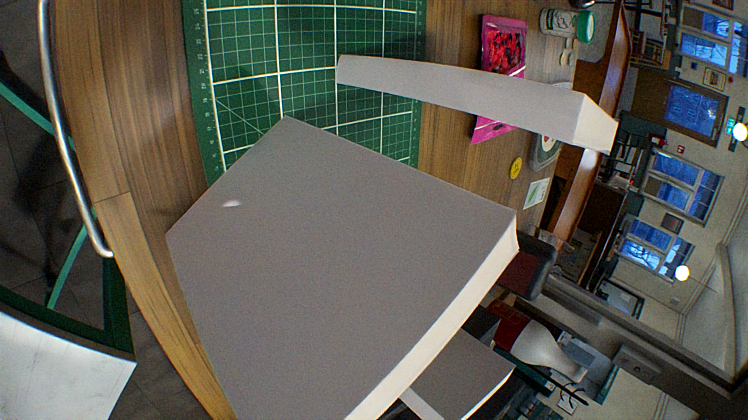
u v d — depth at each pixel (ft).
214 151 0.693
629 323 3.544
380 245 0.421
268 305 0.431
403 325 0.342
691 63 12.916
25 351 0.565
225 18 0.580
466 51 1.124
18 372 0.546
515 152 1.714
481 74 0.513
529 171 1.961
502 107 0.492
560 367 1.625
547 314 4.331
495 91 0.495
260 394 0.347
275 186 0.601
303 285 0.429
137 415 3.876
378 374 0.316
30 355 0.580
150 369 3.841
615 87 4.768
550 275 4.539
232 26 0.598
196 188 0.705
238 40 0.621
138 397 3.811
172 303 0.762
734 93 11.109
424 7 0.904
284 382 0.348
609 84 4.367
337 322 0.375
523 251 1.317
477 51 1.165
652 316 17.550
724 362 6.917
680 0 4.594
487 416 1.218
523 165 1.857
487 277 0.379
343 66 0.790
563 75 1.820
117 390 0.843
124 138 0.549
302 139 0.665
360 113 0.925
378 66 0.695
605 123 0.546
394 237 0.420
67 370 0.688
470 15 1.059
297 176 0.591
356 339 0.352
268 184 0.615
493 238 0.357
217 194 0.680
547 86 0.431
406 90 0.647
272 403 0.334
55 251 2.511
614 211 6.895
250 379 0.365
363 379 0.319
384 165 0.511
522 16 1.277
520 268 1.333
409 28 0.904
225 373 0.383
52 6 1.659
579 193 5.194
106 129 0.515
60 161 2.312
